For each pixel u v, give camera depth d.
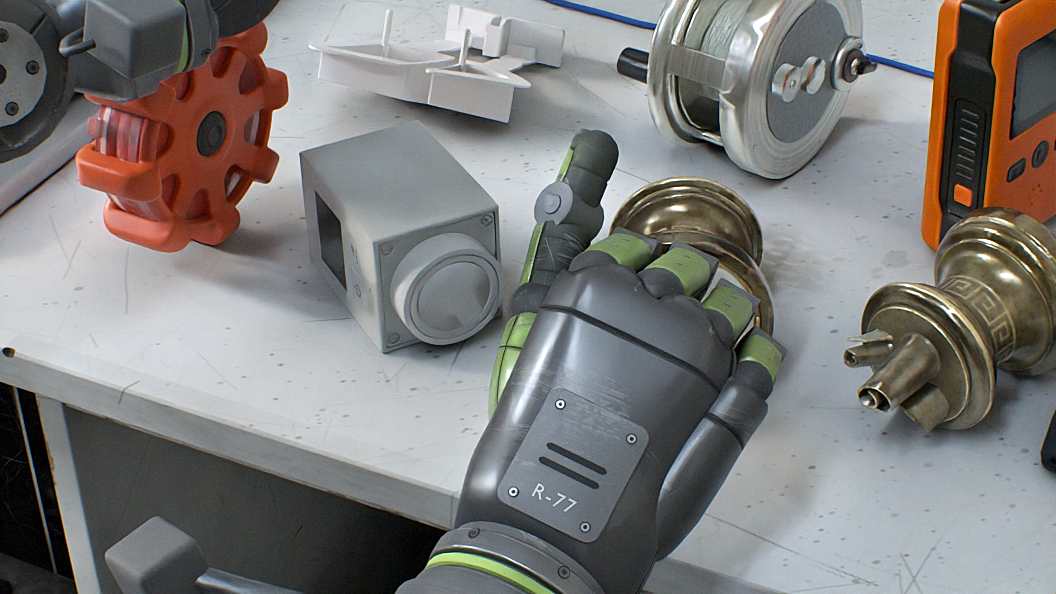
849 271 0.837
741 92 0.841
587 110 0.949
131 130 0.804
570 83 0.970
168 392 0.781
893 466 0.735
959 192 0.821
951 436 0.748
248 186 0.867
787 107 0.871
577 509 0.630
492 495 0.636
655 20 1.021
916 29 1.009
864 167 0.903
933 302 0.718
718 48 0.872
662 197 0.783
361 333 0.810
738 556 0.698
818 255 0.847
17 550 1.956
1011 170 0.811
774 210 0.876
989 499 0.719
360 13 1.035
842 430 0.753
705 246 0.737
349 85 0.931
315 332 0.811
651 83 0.868
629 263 0.673
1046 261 0.735
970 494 0.721
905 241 0.854
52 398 0.808
